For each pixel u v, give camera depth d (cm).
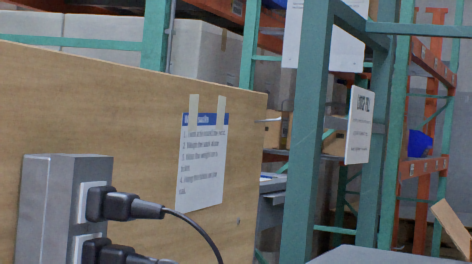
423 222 485.2
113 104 72.1
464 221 522.9
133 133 76.2
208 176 95.0
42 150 62.3
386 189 286.6
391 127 286.3
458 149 627.6
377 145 180.1
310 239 126.2
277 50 335.2
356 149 150.7
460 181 626.8
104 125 70.9
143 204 58.7
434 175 633.6
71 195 58.0
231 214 103.9
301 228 124.1
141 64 289.4
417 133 384.3
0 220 58.1
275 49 332.5
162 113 81.8
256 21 309.3
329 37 125.4
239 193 106.0
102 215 59.5
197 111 90.0
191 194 90.6
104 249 59.0
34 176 59.3
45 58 61.5
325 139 304.0
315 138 123.6
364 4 291.3
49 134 63.0
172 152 84.9
